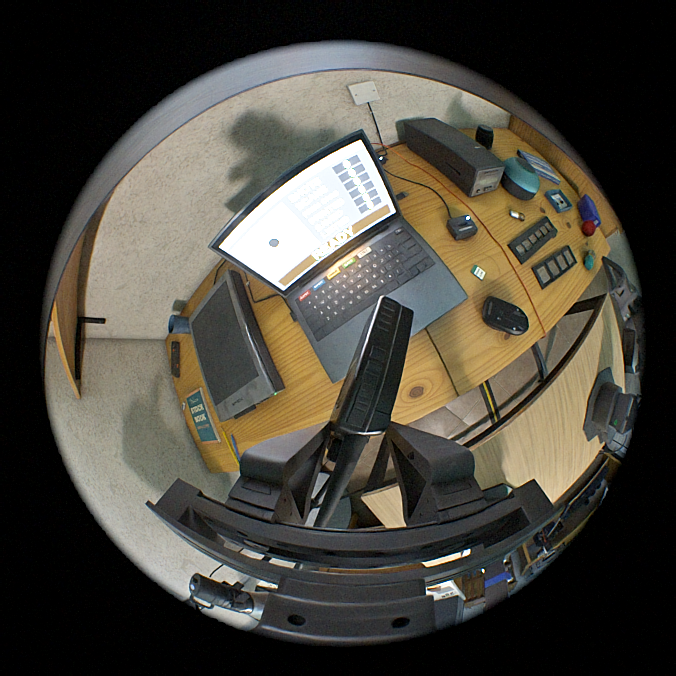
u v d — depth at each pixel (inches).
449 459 2.26
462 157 8.65
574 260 8.14
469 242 13.04
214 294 19.11
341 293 15.94
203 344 19.65
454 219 12.34
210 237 18.06
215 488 22.86
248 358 17.04
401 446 3.64
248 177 13.55
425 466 2.40
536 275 10.61
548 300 10.37
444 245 13.81
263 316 19.23
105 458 7.14
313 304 16.71
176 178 8.20
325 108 8.29
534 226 10.00
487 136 8.03
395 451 4.12
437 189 13.62
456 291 13.08
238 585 5.94
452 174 11.77
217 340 18.67
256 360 16.75
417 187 14.26
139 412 17.59
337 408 5.36
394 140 14.38
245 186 14.47
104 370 13.14
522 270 11.34
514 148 8.36
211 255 20.77
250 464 2.38
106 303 11.46
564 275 9.20
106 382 12.97
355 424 4.32
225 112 4.70
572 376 8.14
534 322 11.10
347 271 15.79
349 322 15.73
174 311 24.70
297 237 12.83
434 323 14.25
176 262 17.46
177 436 22.56
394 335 5.59
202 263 20.89
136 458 12.89
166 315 23.93
